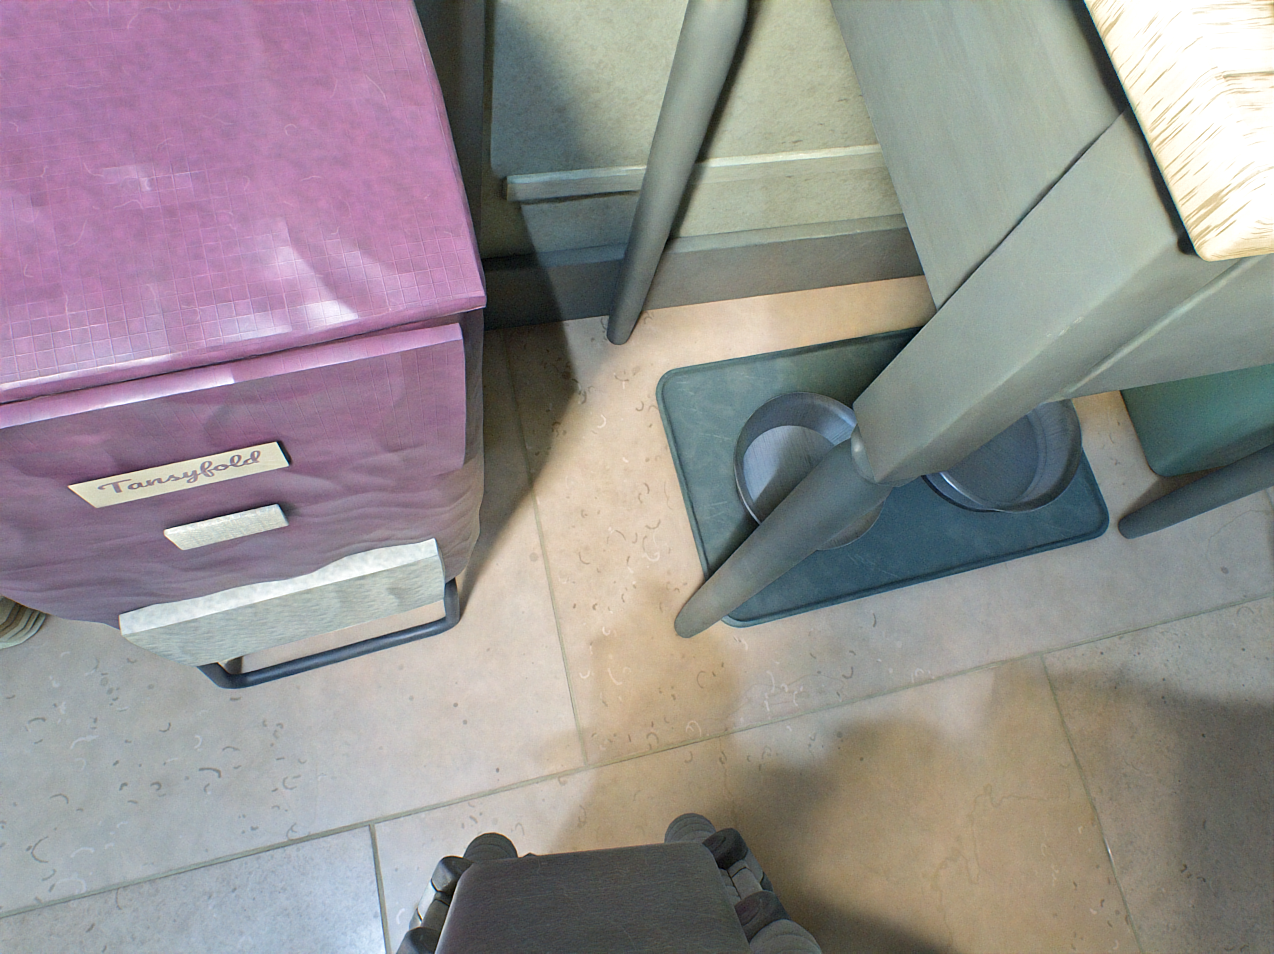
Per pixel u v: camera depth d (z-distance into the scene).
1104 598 1.070
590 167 0.834
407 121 0.359
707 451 1.032
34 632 0.843
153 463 0.359
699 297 1.079
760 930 0.187
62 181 0.323
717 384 1.062
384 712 0.883
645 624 0.959
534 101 0.738
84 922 0.784
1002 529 1.070
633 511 0.996
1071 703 1.020
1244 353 0.402
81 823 0.807
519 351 1.032
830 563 1.016
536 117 0.756
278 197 0.337
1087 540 1.085
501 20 0.654
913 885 0.923
